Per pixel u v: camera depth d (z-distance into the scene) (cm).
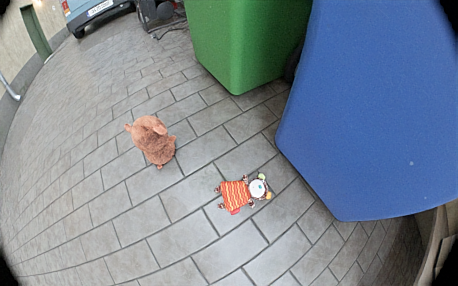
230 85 54.0
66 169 40.8
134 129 33.2
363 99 15.0
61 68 101.3
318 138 27.8
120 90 64.6
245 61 44.4
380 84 11.5
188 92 61.8
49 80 91.8
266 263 30.4
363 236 29.9
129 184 41.0
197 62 74.4
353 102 16.9
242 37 36.0
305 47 20.0
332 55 16.1
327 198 33.3
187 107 57.4
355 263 25.4
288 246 32.5
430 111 5.1
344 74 16.1
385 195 15.4
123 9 260.0
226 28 35.5
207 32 45.6
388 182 14.4
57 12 177.3
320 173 32.1
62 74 90.1
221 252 32.4
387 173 14.4
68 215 31.2
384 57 9.2
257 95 61.2
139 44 94.0
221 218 37.3
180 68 71.7
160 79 67.3
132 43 97.3
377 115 13.7
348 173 23.4
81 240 27.9
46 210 28.7
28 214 22.3
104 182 40.4
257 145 49.0
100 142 48.5
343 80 16.7
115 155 46.0
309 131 29.3
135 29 119.8
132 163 44.8
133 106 58.2
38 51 134.7
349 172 23.1
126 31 121.2
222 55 46.3
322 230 33.9
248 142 49.6
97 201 36.6
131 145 48.3
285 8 33.3
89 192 37.7
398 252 20.0
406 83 7.7
